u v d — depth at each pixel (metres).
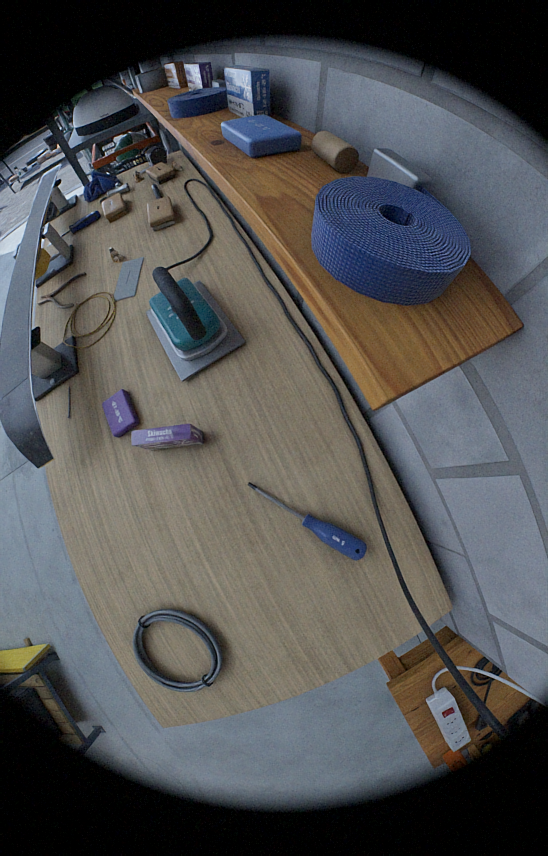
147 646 0.298
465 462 0.226
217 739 0.832
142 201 0.540
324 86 0.119
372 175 0.129
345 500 0.359
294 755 0.805
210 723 0.864
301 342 0.418
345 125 0.137
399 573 0.252
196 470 0.368
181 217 0.509
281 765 0.780
